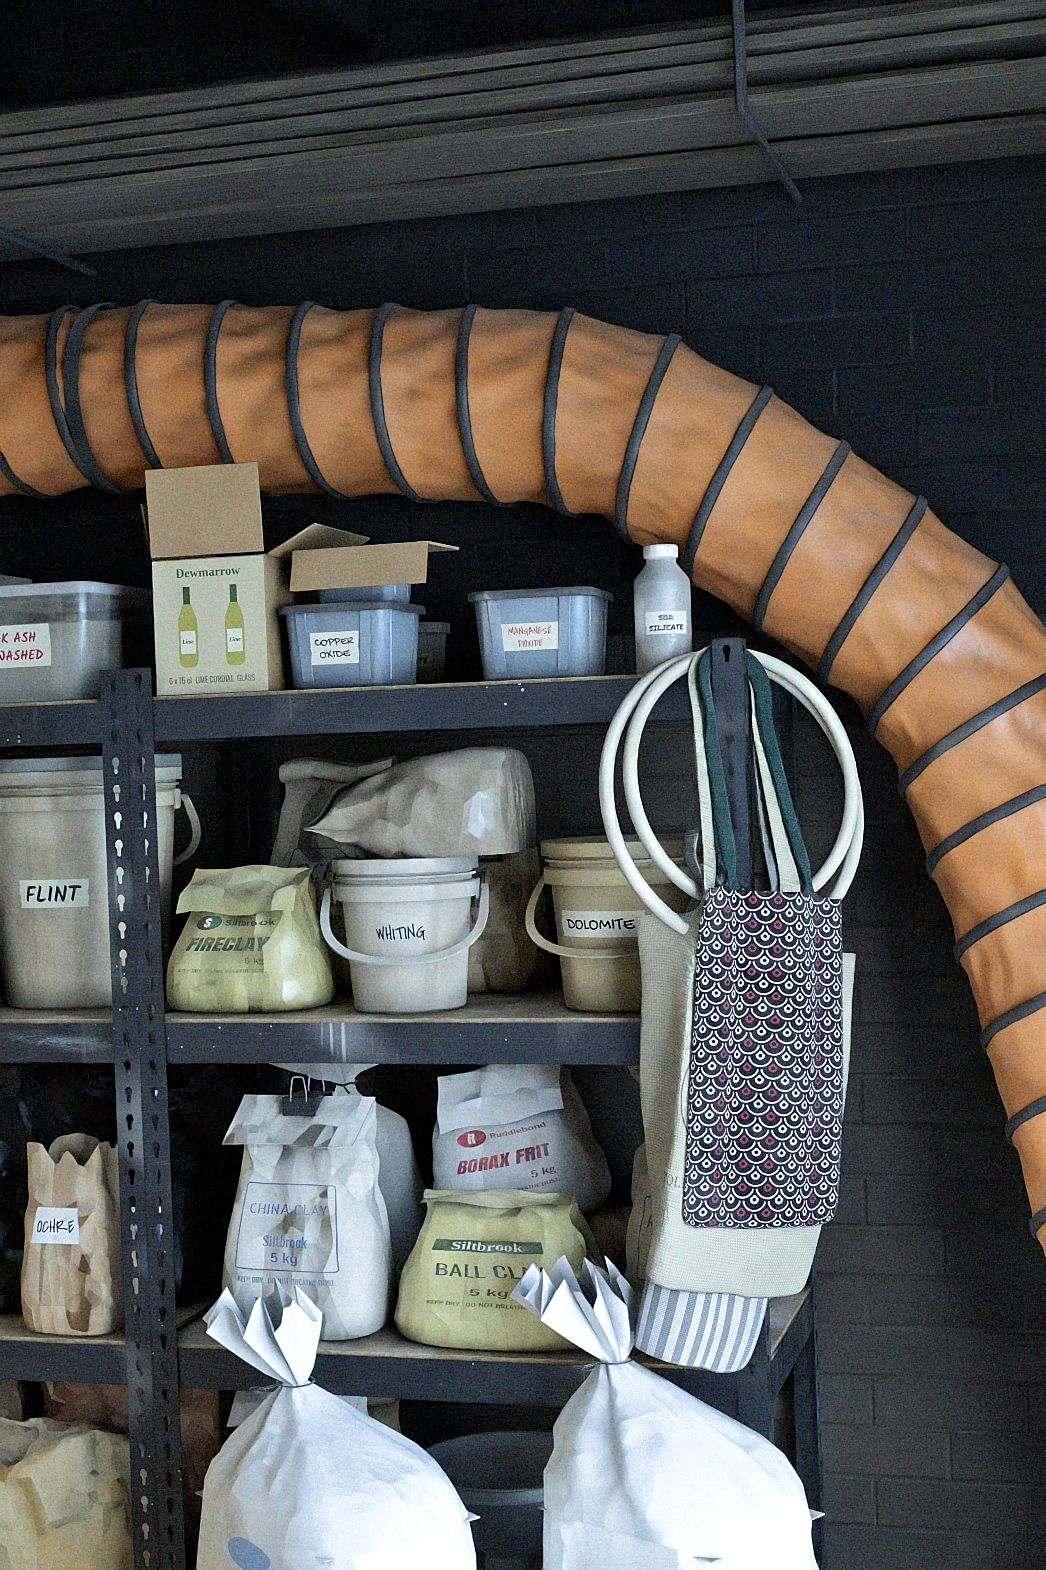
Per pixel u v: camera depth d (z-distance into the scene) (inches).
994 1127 125.92
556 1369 113.12
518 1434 128.67
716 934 107.15
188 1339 119.93
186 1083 128.91
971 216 125.08
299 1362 111.21
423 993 116.99
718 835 108.31
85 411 124.88
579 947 114.58
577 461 117.05
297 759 130.92
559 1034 112.66
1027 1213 125.53
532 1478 127.21
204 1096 131.99
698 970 106.45
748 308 128.72
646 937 108.79
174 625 118.76
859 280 126.91
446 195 125.53
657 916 107.27
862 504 114.80
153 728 118.51
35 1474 122.02
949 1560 127.21
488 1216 116.30
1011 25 106.58
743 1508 98.78
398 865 115.90
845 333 127.20
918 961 126.89
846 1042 110.74
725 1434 103.59
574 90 113.15
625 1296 108.80
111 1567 121.67
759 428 115.27
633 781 107.20
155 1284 119.08
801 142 118.88
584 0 130.99
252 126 118.53
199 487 117.81
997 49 108.37
